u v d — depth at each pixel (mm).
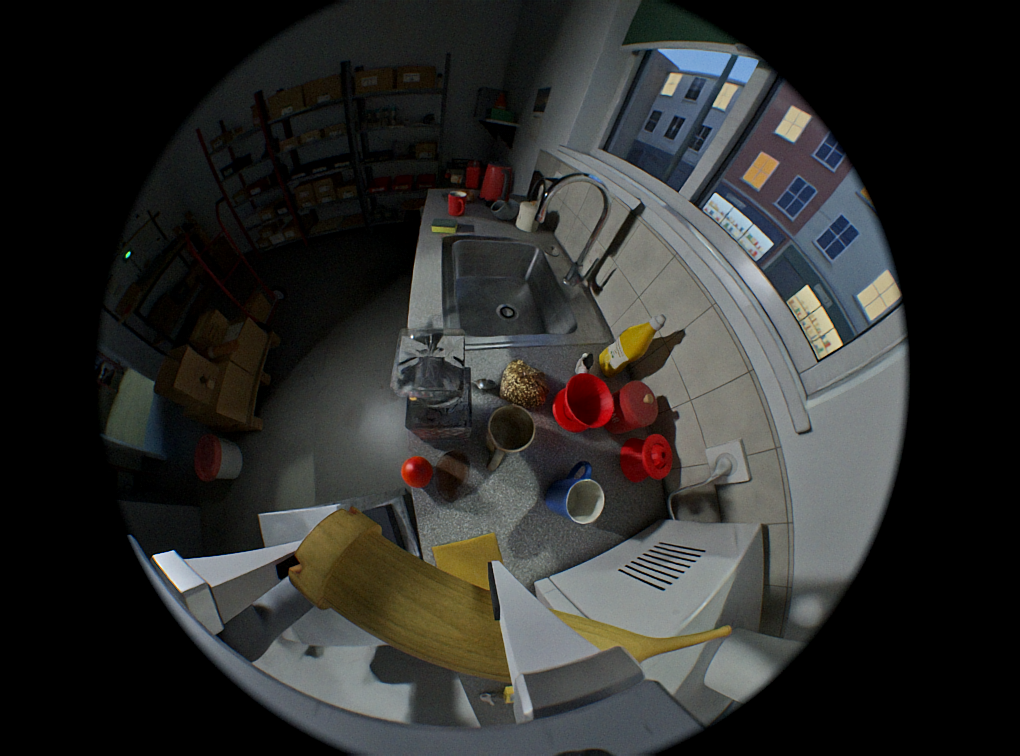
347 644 198
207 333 597
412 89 751
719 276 256
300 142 784
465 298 784
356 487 982
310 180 1233
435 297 542
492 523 339
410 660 322
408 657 336
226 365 690
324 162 1198
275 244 1530
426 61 633
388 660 299
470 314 753
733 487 245
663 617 109
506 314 781
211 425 674
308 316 1378
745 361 240
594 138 555
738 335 254
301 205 1337
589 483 332
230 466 658
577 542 343
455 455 383
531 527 346
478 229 746
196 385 473
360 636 224
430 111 1149
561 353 538
